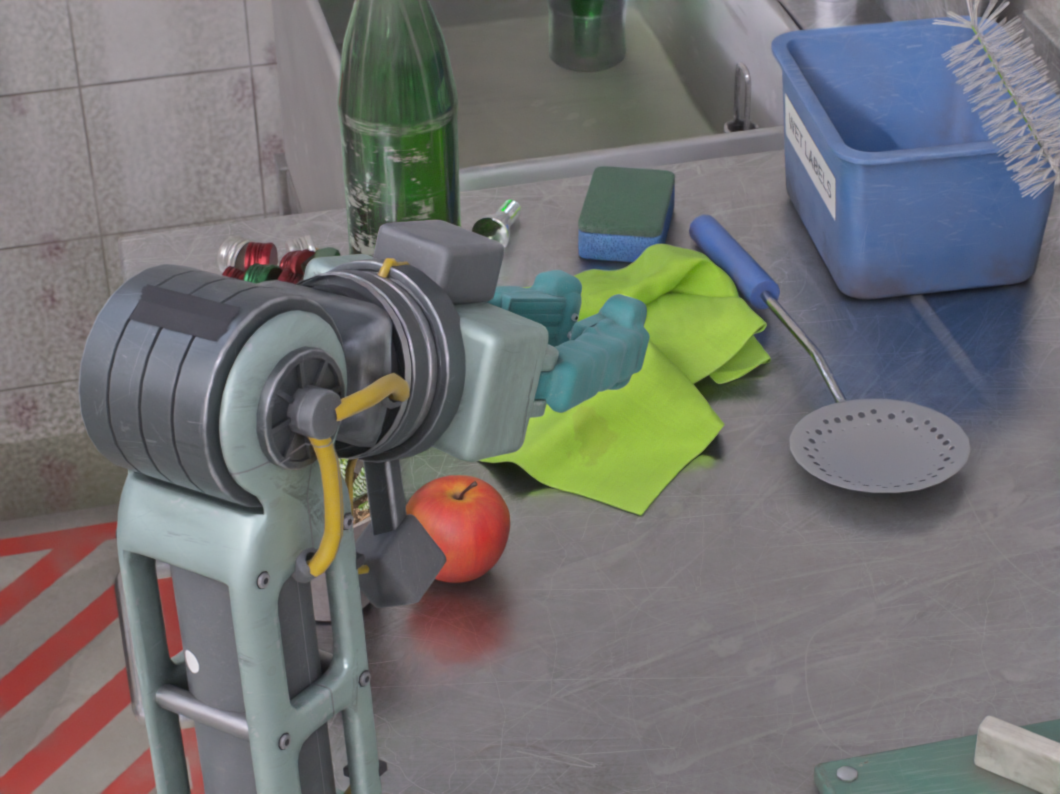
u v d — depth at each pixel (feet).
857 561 4.720
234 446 2.231
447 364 2.491
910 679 4.416
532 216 5.924
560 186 6.054
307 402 2.251
